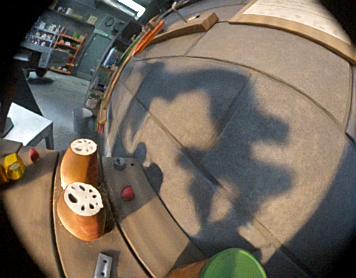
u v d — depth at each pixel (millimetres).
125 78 628
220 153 159
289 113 98
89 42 1610
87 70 2380
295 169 87
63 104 894
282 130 105
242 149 139
